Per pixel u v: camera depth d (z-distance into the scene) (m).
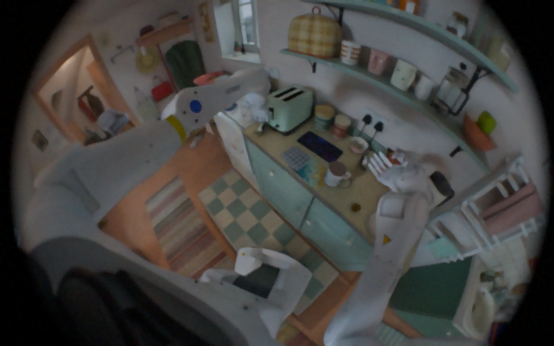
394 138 0.653
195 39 1.402
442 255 0.574
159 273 0.101
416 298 0.659
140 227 1.393
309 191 0.697
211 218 1.499
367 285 0.219
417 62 0.342
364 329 0.174
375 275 0.217
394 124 0.609
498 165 0.211
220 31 1.054
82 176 0.084
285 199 1.071
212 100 0.288
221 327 0.083
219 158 1.934
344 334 0.183
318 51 0.498
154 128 0.189
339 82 0.701
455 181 0.449
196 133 2.249
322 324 0.931
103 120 1.916
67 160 0.062
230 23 1.044
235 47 1.247
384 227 0.251
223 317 0.089
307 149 0.792
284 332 0.903
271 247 1.344
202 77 1.354
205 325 0.070
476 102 0.220
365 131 0.779
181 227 1.428
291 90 0.818
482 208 0.331
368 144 0.796
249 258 0.957
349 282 1.128
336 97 0.783
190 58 1.520
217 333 0.066
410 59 0.357
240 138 0.965
